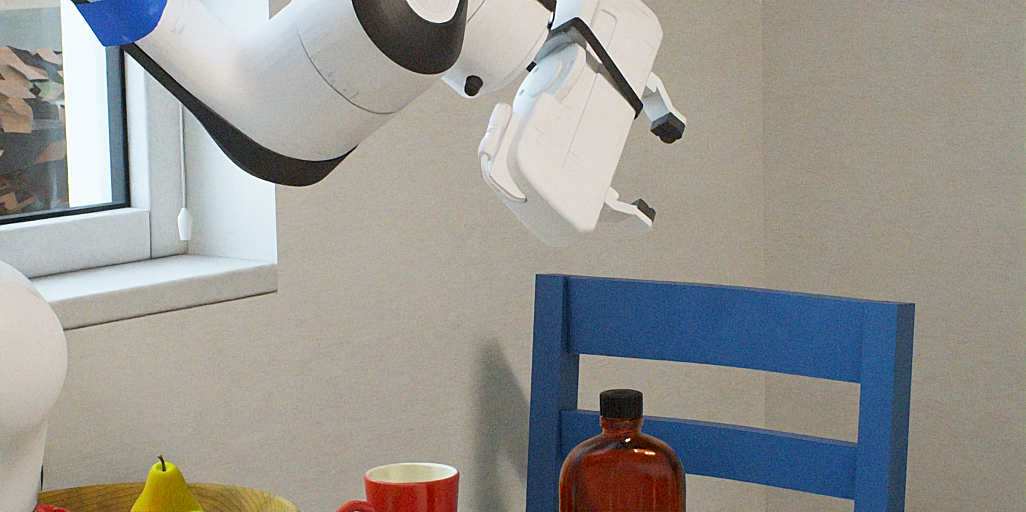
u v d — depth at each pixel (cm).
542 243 272.6
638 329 245.9
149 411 230.1
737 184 300.4
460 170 261.3
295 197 242.8
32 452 141.4
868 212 295.6
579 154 163.8
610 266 282.3
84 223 238.2
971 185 286.4
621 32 170.6
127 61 244.1
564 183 161.9
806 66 298.7
